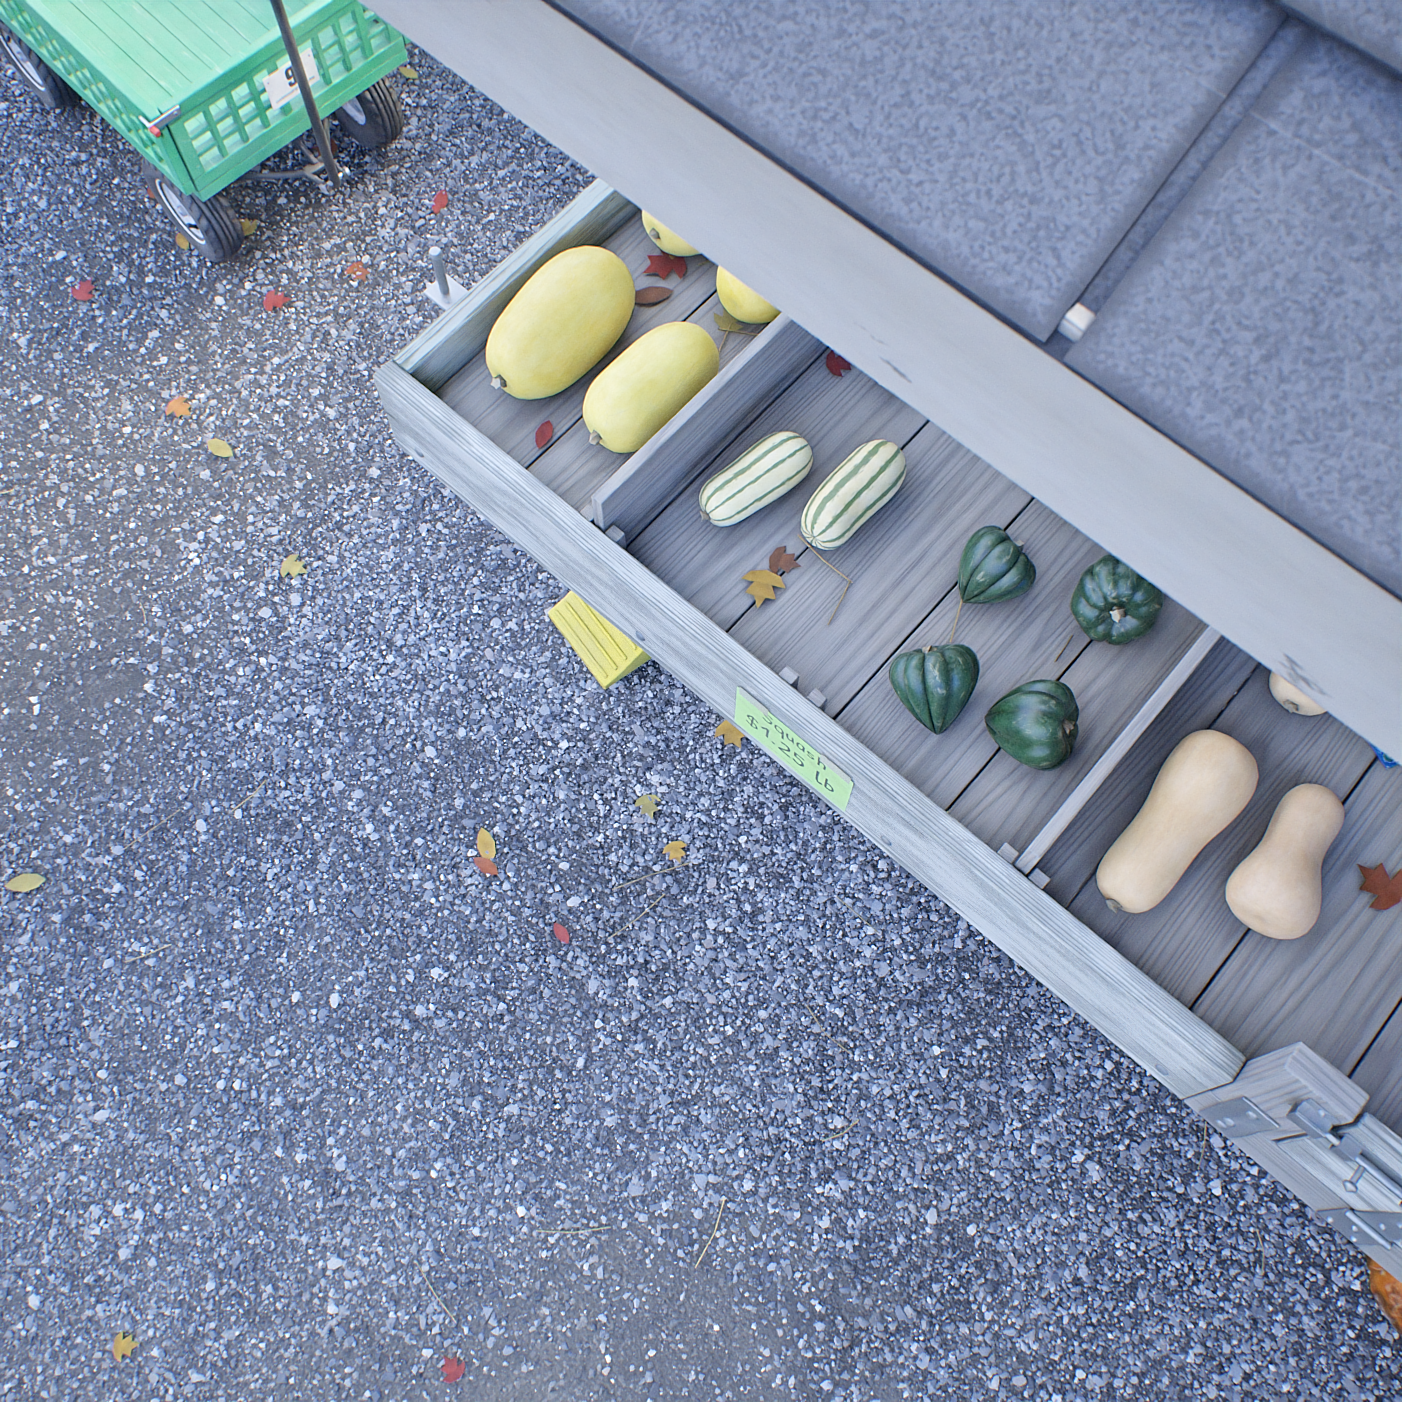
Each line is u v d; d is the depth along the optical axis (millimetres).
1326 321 450
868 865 2613
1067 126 475
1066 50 474
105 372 3003
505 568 2839
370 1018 2509
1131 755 1866
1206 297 461
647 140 575
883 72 494
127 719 2714
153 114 2556
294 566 2828
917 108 491
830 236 536
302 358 3020
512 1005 2519
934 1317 2336
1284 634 518
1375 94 444
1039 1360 2314
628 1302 2341
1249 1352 2318
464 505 2889
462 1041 2495
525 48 590
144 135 2693
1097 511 543
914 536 1985
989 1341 2318
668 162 576
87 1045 2482
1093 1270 2363
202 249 3053
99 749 2691
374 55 2835
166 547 2851
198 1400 2282
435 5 615
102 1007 2512
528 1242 2374
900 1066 2485
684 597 1947
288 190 3185
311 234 3141
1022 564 1864
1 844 2621
